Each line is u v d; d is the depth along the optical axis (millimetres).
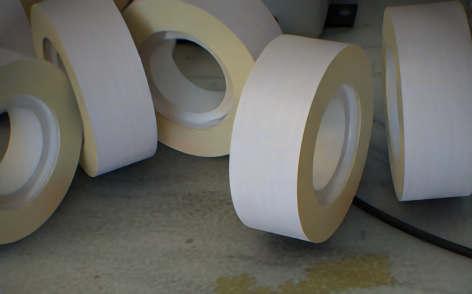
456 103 429
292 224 437
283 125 418
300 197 427
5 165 498
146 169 524
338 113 466
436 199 485
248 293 451
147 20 488
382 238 469
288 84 421
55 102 481
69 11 477
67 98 486
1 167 498
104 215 500
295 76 422
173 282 461
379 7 621
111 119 477
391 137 494
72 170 505
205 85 576
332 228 470
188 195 506
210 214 493
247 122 424
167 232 487
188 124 521
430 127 432
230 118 504
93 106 471
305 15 581
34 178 492
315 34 588
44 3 487
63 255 482
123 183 518
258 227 455
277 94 421
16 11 524
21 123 492
